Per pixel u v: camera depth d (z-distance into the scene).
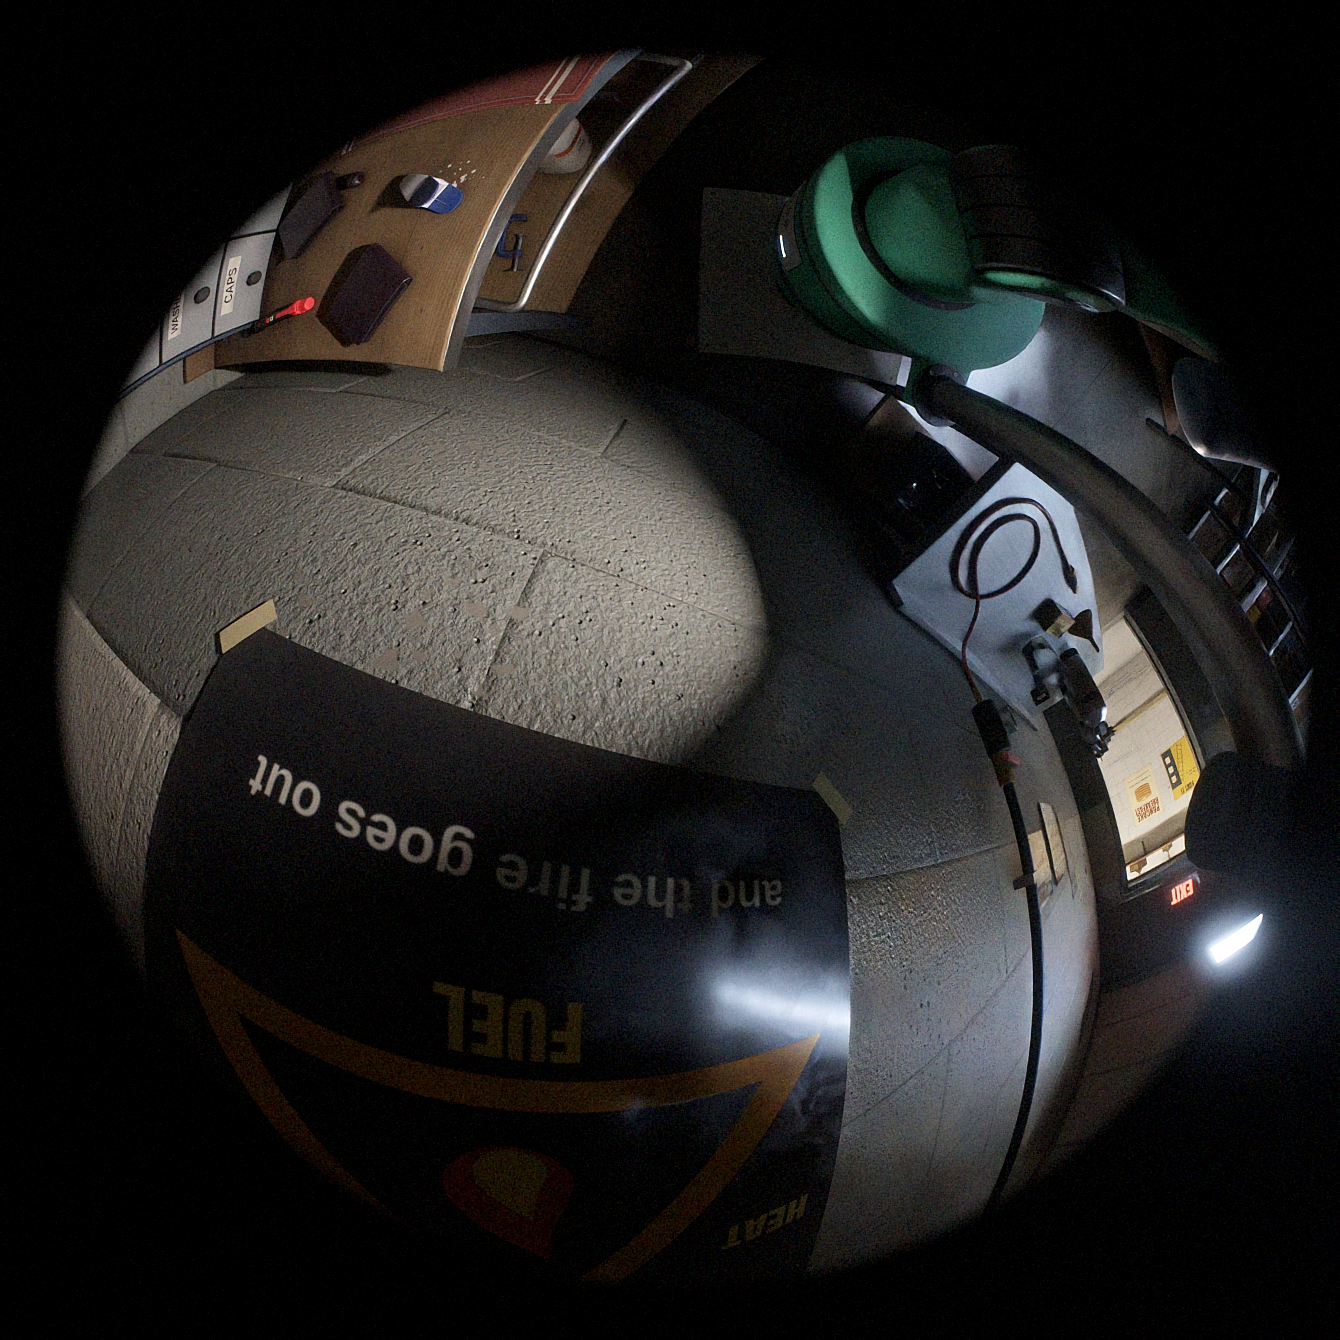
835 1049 0.128
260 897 0.054
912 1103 0.098
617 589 0.265
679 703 0.234
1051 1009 0.225
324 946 0.064
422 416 0.274
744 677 0.279
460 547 0.214
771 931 0.168
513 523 0.250
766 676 0.294
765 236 0.365
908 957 0.195
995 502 0.450
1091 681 0.657
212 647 0.080
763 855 0.196
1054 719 1.946
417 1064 0.053
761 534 0.463
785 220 0.182
